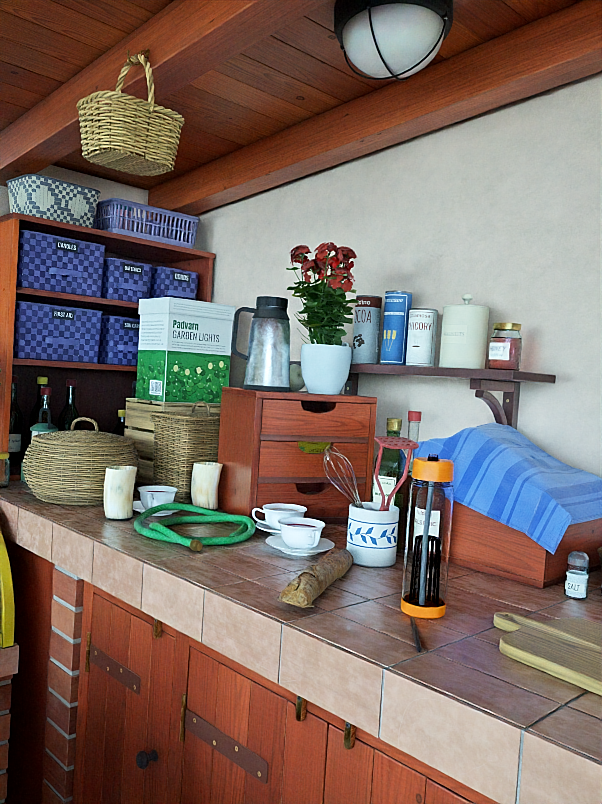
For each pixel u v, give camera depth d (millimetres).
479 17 1581
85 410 2631
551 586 1380
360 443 1849
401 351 1879
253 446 1730
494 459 1468
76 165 2512
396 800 971
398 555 1549
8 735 1742
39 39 1679
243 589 1235
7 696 1735
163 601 1313
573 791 747
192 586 1248
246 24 1398
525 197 1739
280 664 1083
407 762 959
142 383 2291
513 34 1627
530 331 1722
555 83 1636
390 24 1438
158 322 2222
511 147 1769
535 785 777
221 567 1364
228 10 1379
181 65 1561
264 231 2448
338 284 1725
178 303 2189
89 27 1627
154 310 2235
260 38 1449
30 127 2050
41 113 1997
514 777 796
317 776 1080
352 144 2003
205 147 2341
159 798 1391
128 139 1497
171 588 1295
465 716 843
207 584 1250
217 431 2038
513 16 1576
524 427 1728
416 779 947
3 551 1750
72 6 1544
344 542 1640
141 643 1450
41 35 1662
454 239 1886
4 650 1700
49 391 2277
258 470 1742
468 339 1693
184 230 2550
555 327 1676
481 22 1601
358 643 1017
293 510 1718
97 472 1836
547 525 1341
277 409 1750
